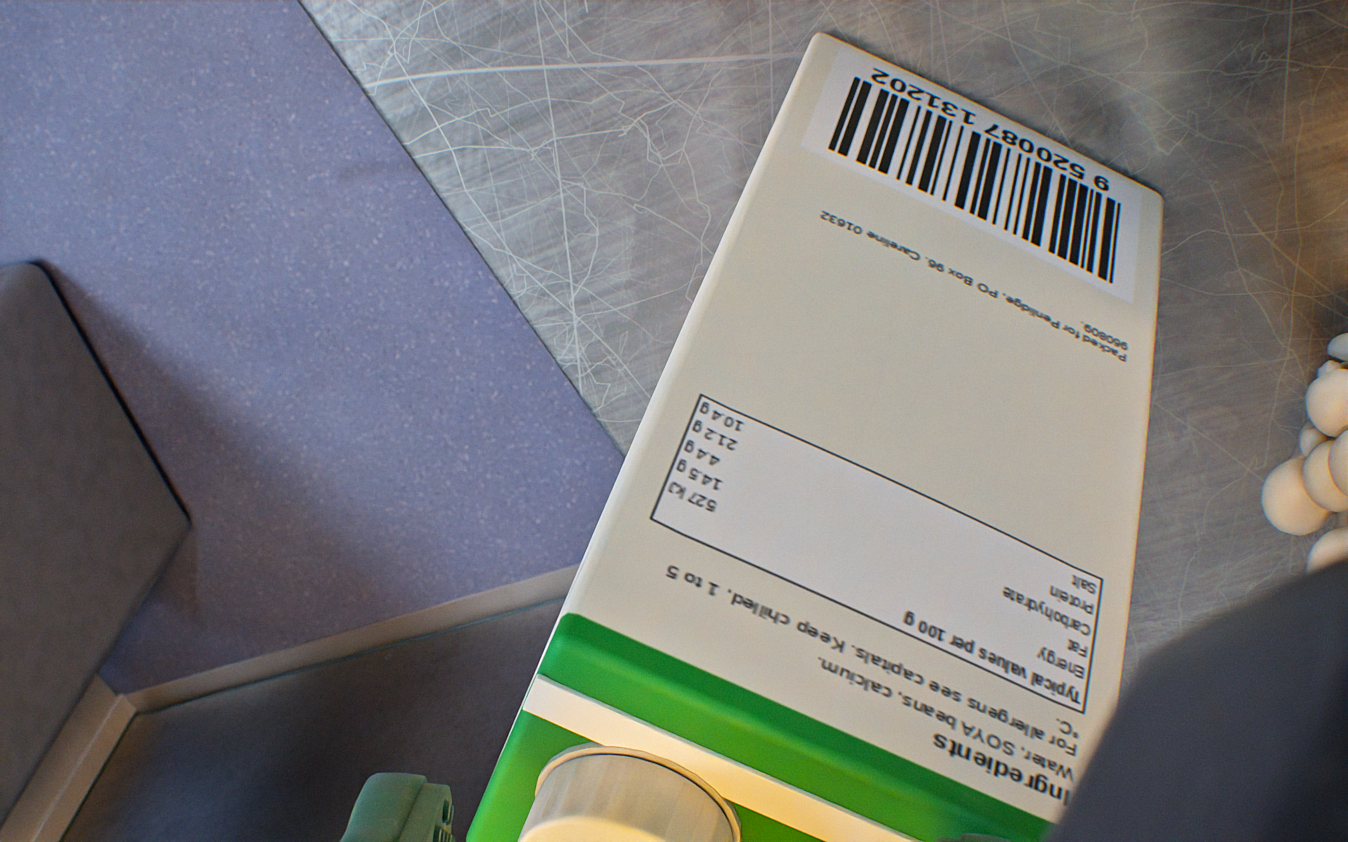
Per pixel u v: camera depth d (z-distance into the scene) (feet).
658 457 0.944
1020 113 1.277
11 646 5.595
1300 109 1.193
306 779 6.203
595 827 0.856
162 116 5.323
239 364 5.928
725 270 1.061
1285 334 1.322
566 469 5.793
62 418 5.888
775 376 1.013
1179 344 1.362
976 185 1.204
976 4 1.229
